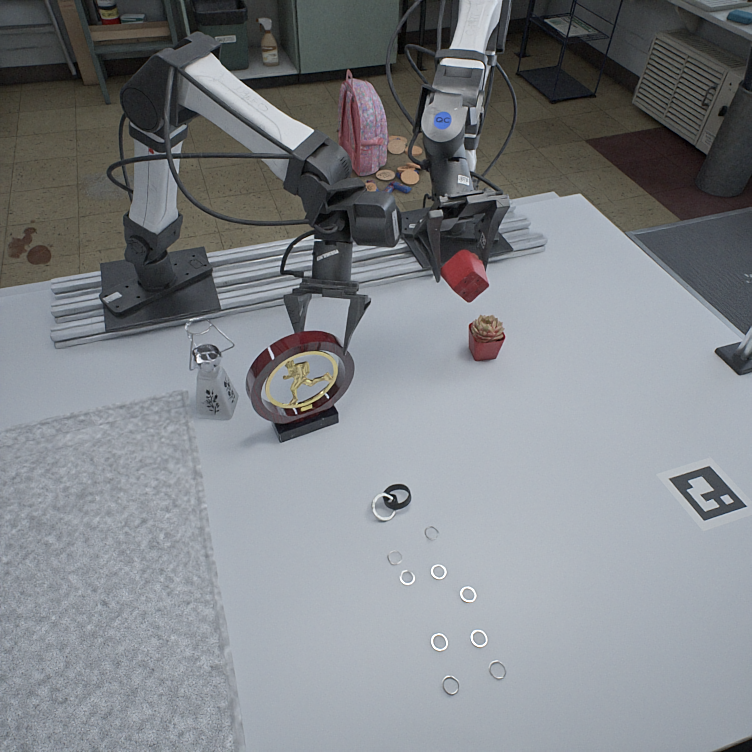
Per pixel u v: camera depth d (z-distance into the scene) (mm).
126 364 1064
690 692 718
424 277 1241
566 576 809
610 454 943
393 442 953
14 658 733
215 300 1129
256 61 4071
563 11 4530
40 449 935
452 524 857
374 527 853
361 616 769
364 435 962
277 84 4063
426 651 742
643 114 3814
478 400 1015
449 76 902
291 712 697
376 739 680
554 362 1078
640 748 680
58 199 3093
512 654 741
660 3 3693
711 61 3241
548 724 693
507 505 879
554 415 995
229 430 967
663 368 1070
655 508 880
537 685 719
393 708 700
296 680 719
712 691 720
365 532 847
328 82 4129
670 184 3250
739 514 876
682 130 3485
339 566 813
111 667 725
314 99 3947
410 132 3652
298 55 3925
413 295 1202
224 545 833
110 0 3712
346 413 993
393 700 706
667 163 3401
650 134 3634
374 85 4104
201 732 680
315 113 3811
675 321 1154
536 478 911
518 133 3648
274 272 1203
